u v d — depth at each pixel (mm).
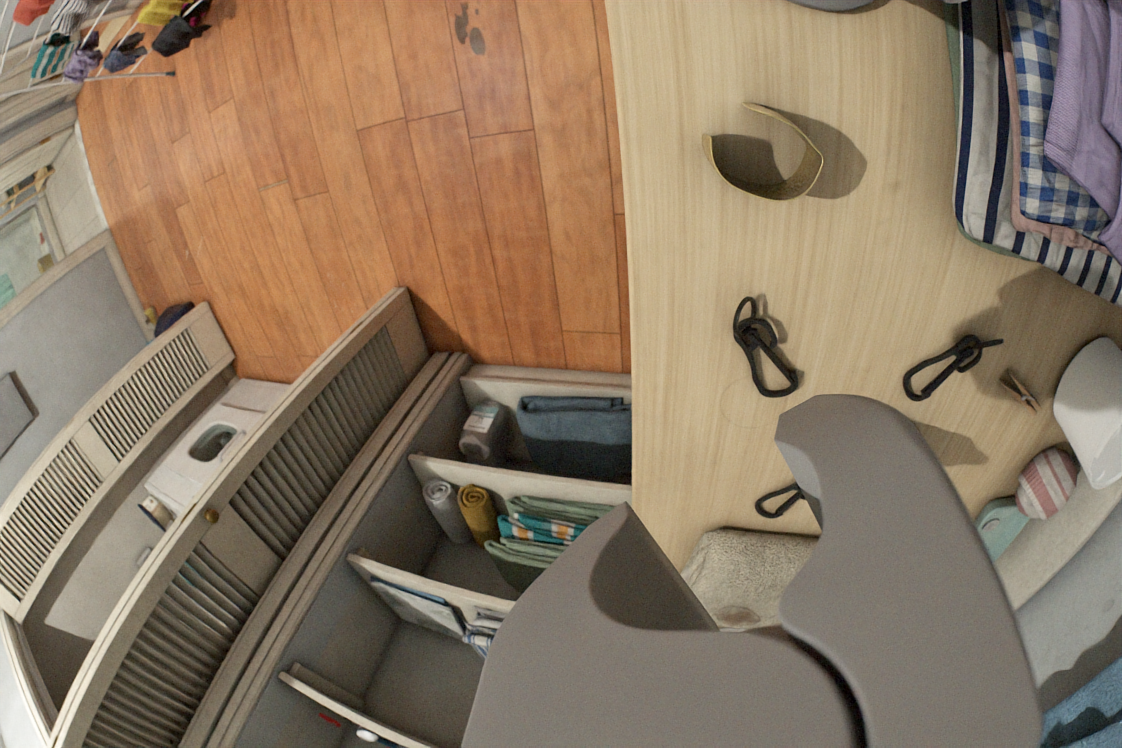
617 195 1115
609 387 1396
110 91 1167
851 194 213
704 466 385
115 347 2023
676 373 332
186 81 1114
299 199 1374
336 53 1002
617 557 90
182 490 1493
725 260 267
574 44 886
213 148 1304
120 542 1415
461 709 972
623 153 244
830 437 65
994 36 91
